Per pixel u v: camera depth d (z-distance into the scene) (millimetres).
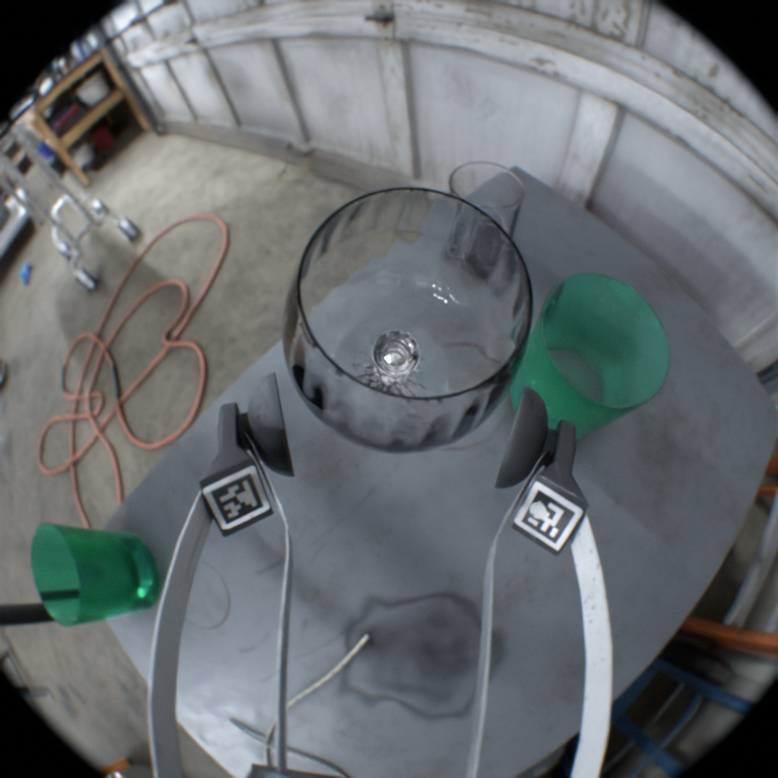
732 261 470
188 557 87
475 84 570
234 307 1079
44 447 1026
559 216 345
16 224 1432
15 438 1070
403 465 284
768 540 431
